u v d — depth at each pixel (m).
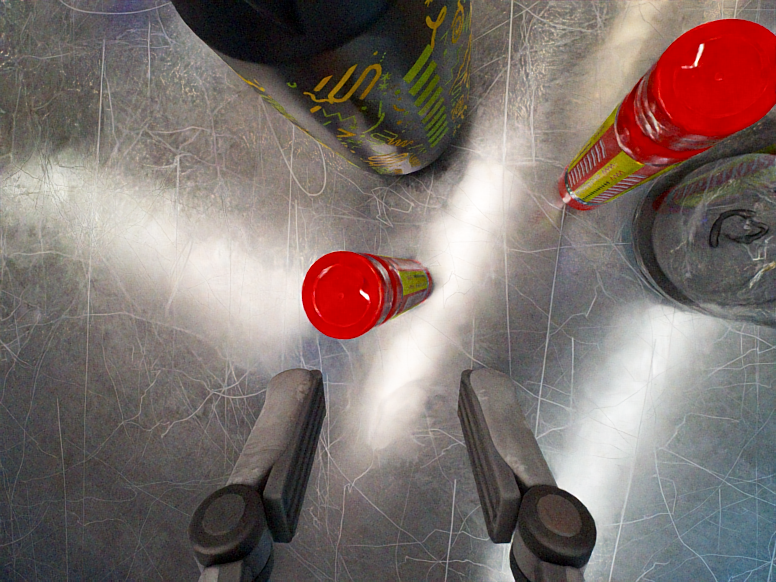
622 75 0.172
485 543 0.194
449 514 0.198
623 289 0.175
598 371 0.178
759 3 0.158
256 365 0.224
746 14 0.159
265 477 0.070
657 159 0.098
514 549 0.066
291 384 0.090
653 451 0.174
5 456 0.279
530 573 0.062
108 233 0.248
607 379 0.178
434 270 0.196
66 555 0.268
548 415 0.185
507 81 0.184
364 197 0.204
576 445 0.182
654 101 0.083
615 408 0.177
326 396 0.214
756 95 0.077
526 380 0.187
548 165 0.181
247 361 0.225
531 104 0.181
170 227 0.236
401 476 0.204
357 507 0.211
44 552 0.273
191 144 0.230
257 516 0.062
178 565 0.244
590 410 0.180
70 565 0.267
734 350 0.165
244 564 0.057
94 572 0.262
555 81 0.179
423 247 0.197
